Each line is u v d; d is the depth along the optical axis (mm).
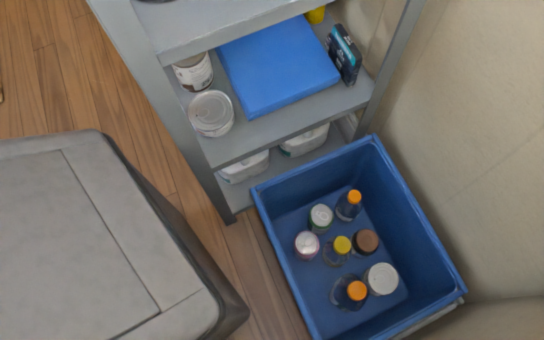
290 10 483
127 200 598
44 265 454
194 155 705
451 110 687
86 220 534
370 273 1041
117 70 1499
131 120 1401
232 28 466
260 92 816
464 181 728
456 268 878
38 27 1611
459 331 663
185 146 661
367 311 1092
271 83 824
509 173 597
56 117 1421
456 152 719
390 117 922
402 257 1060
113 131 1385
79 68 1511
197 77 818
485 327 601
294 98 826
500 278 713
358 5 864
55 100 1453
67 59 1532
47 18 1630
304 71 833
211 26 459
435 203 869
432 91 721
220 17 465
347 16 936
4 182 505
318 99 851
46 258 462
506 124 568
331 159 941
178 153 1337
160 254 558
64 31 1595
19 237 462
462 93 641
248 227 1217
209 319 531
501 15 504
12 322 386
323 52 853
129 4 373
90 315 439
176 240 614
